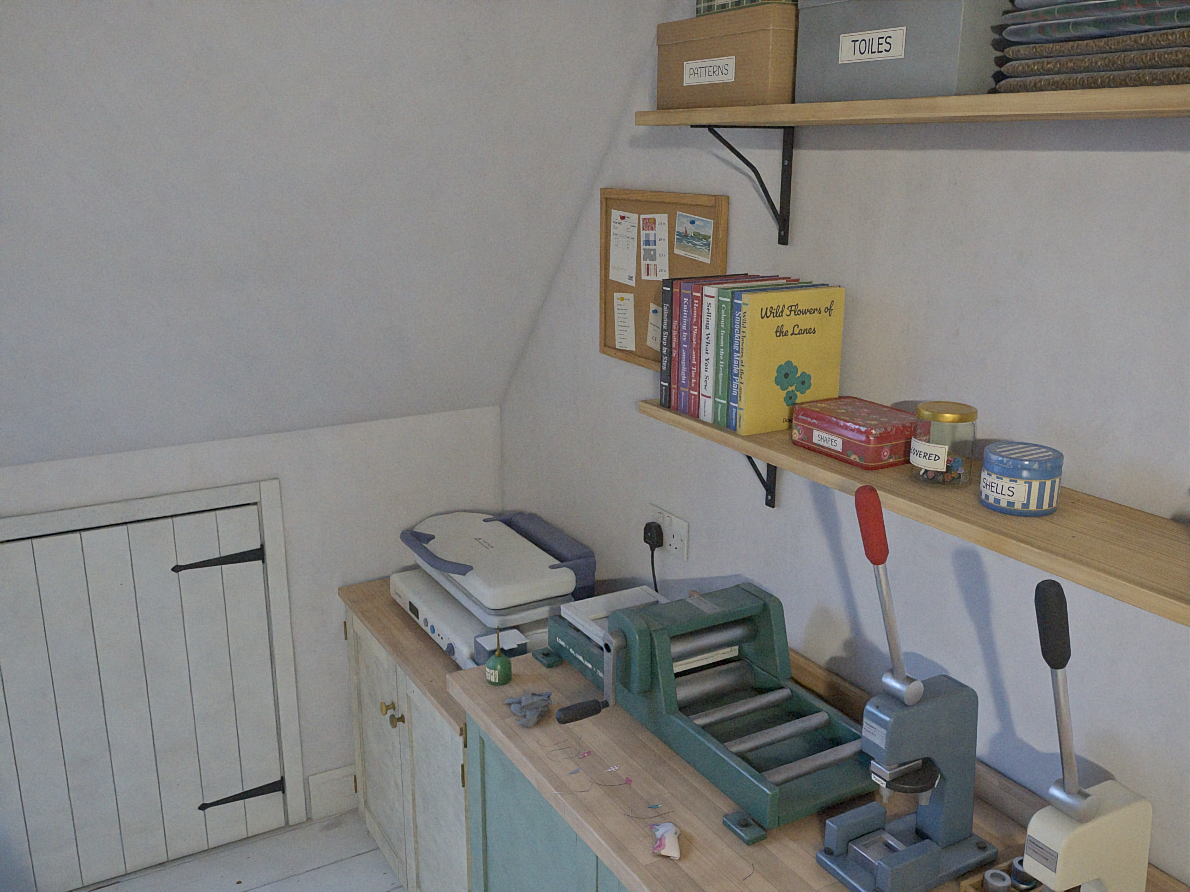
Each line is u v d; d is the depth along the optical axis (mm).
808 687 1900
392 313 2460
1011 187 1424
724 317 1651
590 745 1724
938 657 1652
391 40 1863
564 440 2645
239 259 2143
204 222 2032
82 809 2629
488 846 1992
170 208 1974
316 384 2566
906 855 1361
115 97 1749
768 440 1617
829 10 1349
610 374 2407
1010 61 1228
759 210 1881
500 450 2989
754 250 1907
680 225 2073
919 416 1392
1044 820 1184
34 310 2047
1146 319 1284
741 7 1539
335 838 2878
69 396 2274
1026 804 1509
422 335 2569
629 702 1786
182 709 2695
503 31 1938
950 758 1400
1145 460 1310
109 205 1917
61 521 2448
